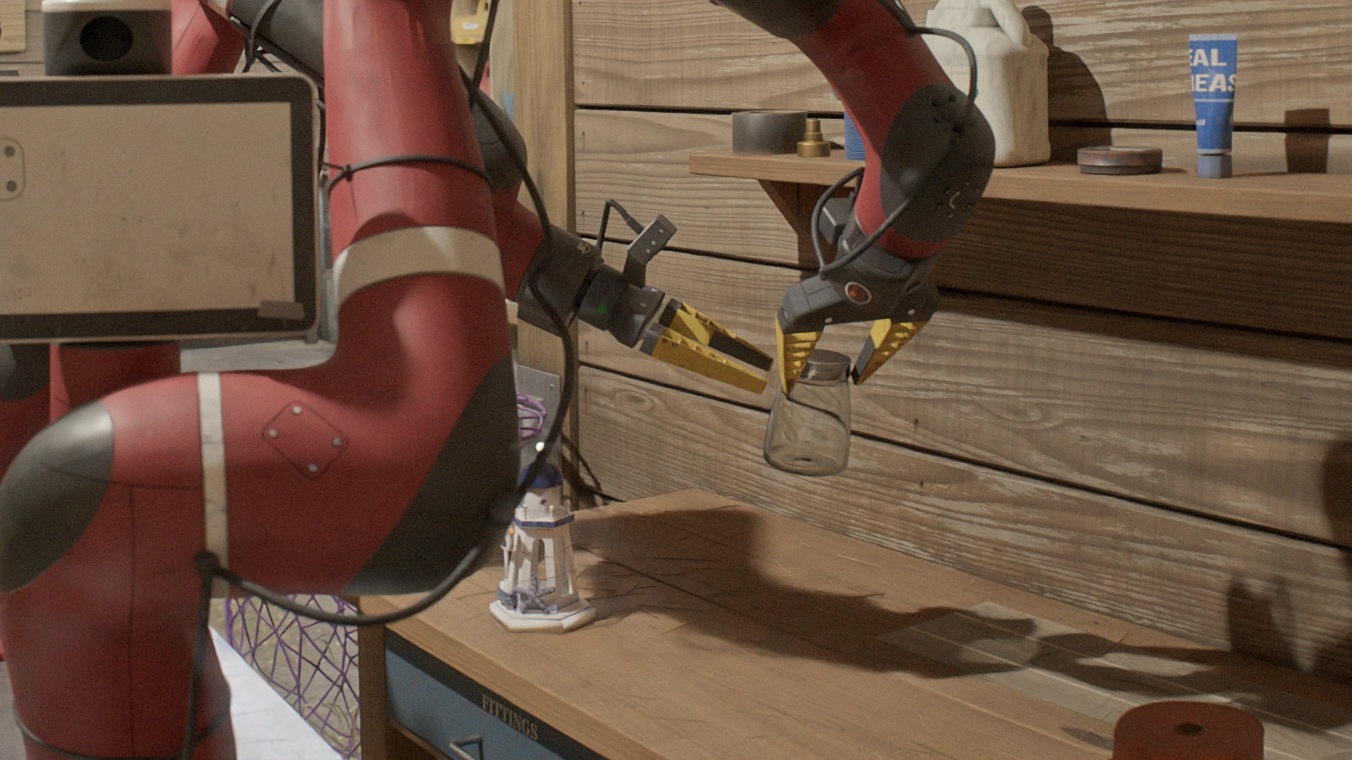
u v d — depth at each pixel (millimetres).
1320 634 1412
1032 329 1743
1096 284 1667
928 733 1368
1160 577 1579
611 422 2426
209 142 1018
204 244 1015
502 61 8125
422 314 983
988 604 1692
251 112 1023
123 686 952
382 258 1009
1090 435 1668
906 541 1898
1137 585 1604
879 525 1939
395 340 974
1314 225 1443
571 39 2522
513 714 1623
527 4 2590
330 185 1071
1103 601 1641
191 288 1013
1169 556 1571
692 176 2265
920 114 1253
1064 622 1621
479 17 8259
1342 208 1247
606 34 2443
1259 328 1516
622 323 1493
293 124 1027
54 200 1000
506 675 1578
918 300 1397
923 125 1246
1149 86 1613
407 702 1820
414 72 1088
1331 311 1424
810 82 2060
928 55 1310
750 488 2150
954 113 1247
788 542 1965
